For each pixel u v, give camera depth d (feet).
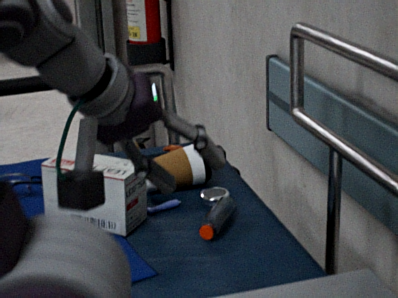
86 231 0.974
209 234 2.921
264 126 4.739
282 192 4.575
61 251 0.898
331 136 2.898
